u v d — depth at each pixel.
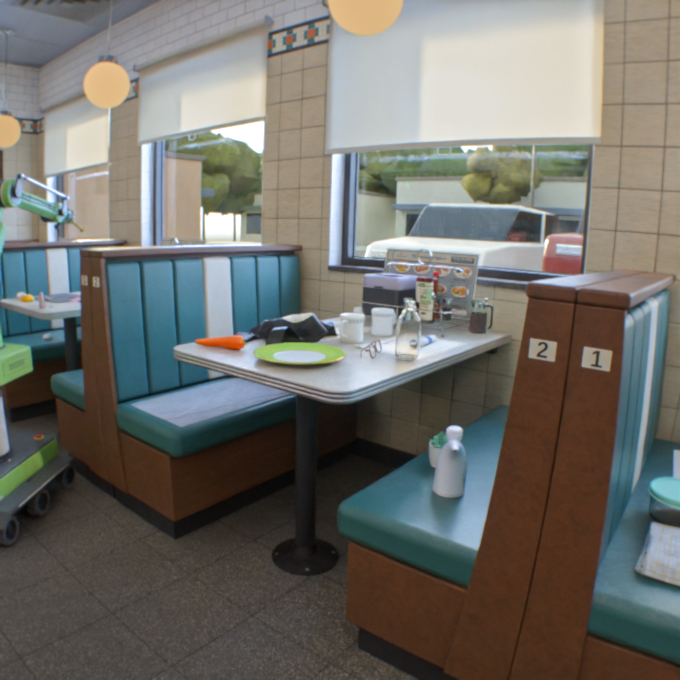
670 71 1.604
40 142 4.605
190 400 2.089
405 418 2.545
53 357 3.030
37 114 4.586
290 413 2.197
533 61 1.875
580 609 0.967
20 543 1.781
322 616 1.547
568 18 1.758
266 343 1.720
